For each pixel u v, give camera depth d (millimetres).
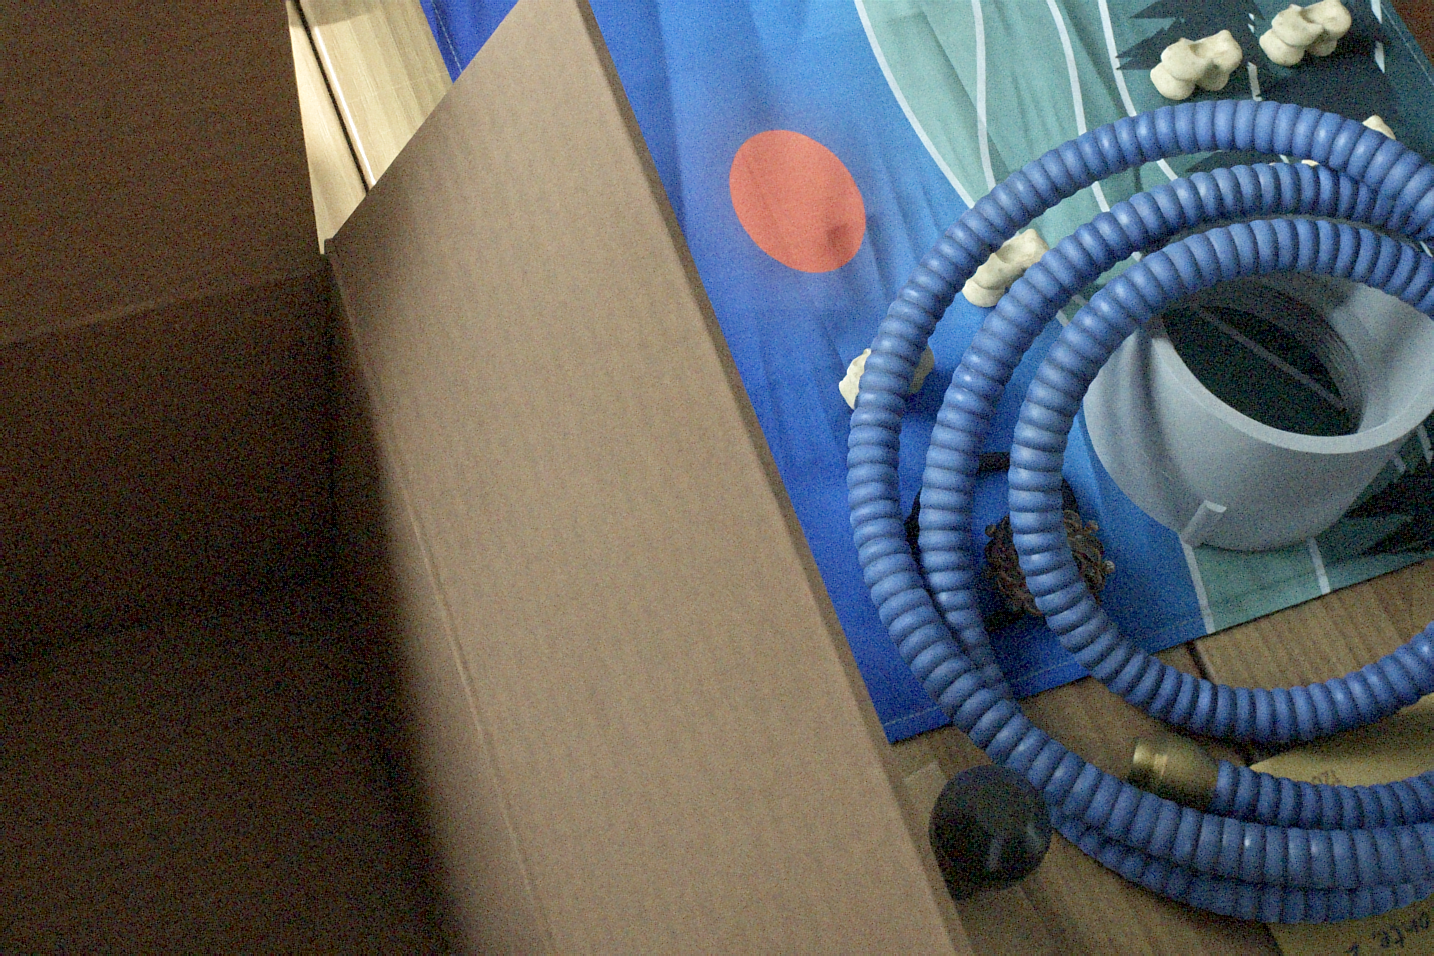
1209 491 753
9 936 666
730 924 449
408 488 544
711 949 453
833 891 427
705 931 454
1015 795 651
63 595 684
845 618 753
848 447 787
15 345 563
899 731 735
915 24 887
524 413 511
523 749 504
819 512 773
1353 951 708
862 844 422
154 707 706
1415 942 711
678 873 461
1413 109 889
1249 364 820
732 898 449
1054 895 713
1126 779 716
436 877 652
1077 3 900
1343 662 764
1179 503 767
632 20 874
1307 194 746
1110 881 717
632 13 876
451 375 534
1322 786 718
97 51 528
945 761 732
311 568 725
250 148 556
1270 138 751
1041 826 652
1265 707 734
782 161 847
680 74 863
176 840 685
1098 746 740
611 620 483
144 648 715
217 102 546
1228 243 727
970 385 744
